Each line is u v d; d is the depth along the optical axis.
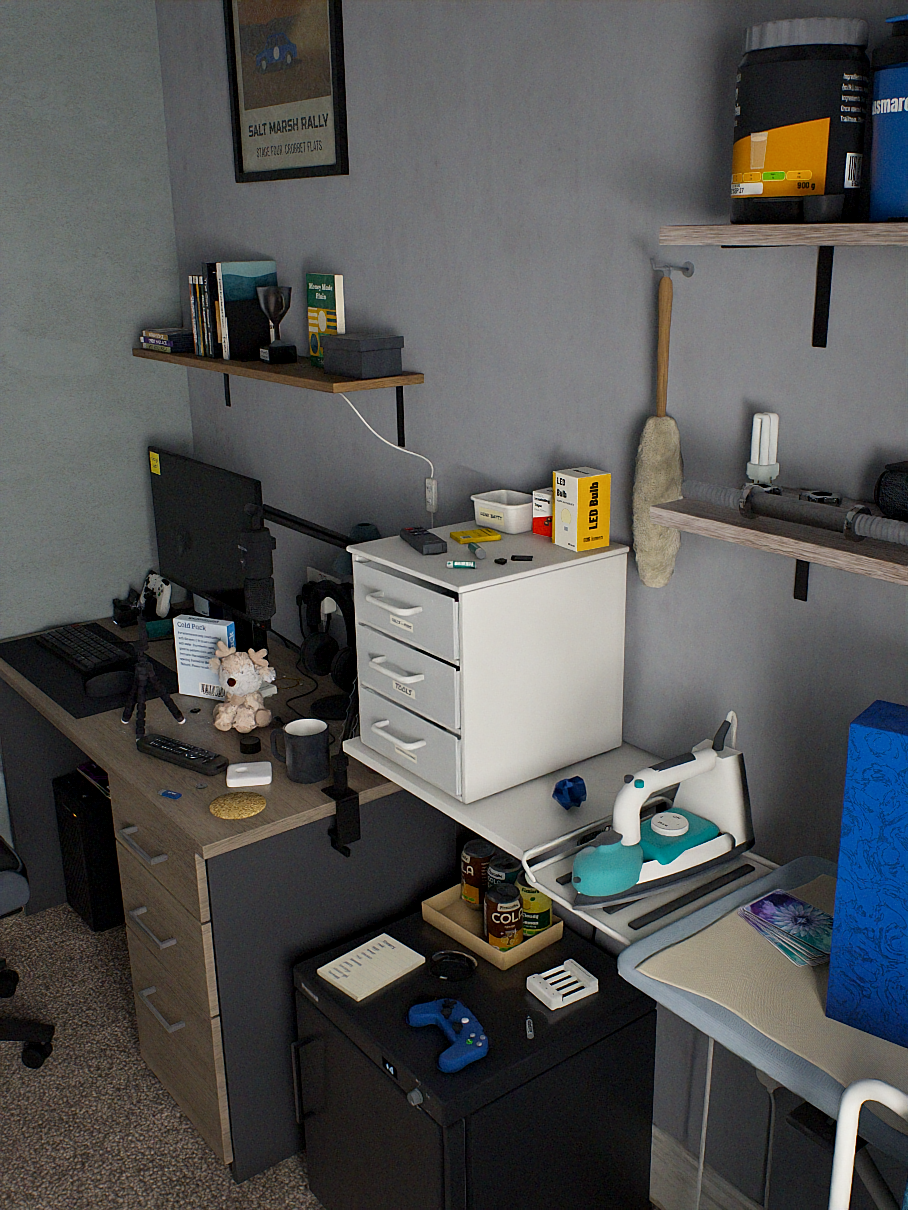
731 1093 1.927
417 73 2.045
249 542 1.810
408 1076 1.729
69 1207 2.133
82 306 2.822
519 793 1.789
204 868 1.971
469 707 1.704
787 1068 1.145
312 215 2.403
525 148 1.868
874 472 1.484
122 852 2.261
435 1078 1.716
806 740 1.656
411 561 1.765
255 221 2.591
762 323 1.574
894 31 1.186
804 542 1.320
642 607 1.865
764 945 1.336
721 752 1.538
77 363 2.846
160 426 3.013
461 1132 1.701
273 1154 2.212
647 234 1.703
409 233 2.155
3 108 2.615
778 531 1.365
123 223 2.835
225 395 2.867
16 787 2.941
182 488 2.694
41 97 2.657
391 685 1.836
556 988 1.898
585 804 1.752
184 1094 2.255
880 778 1.109
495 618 1.695
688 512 1.461
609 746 1.914
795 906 1.385
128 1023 2.625
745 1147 1.926
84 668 2.622
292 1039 2.174
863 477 1.498
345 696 2.458
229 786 2.089
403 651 1.788
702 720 1.810
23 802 2.961
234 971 2.056
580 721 1.857
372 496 2.435
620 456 1.837
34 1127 2.324
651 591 1.842
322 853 2.114
